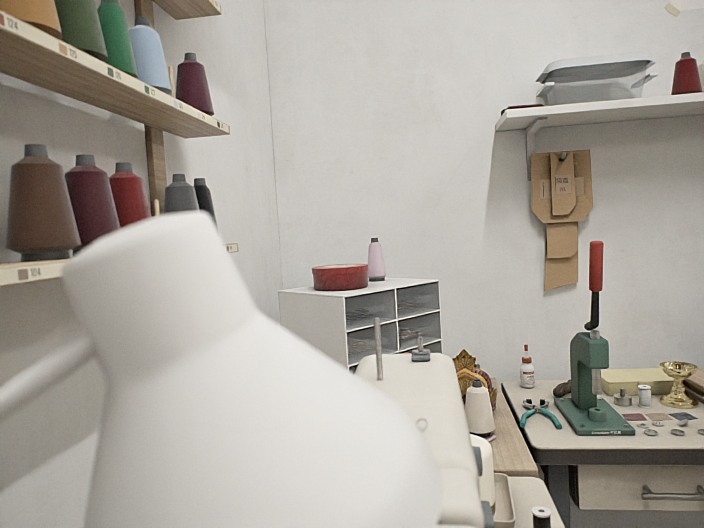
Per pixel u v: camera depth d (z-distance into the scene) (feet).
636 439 3.446
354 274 4.045
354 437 0.564
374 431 0.587
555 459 3.398
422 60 4.943
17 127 1.900
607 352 3.586
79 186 1.911
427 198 5.020
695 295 4.756
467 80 4.900
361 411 0.600
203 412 0.528
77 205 1.905
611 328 4.872
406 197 5.046
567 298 4.907
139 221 2.185
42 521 1.924
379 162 5.059
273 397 0.552
